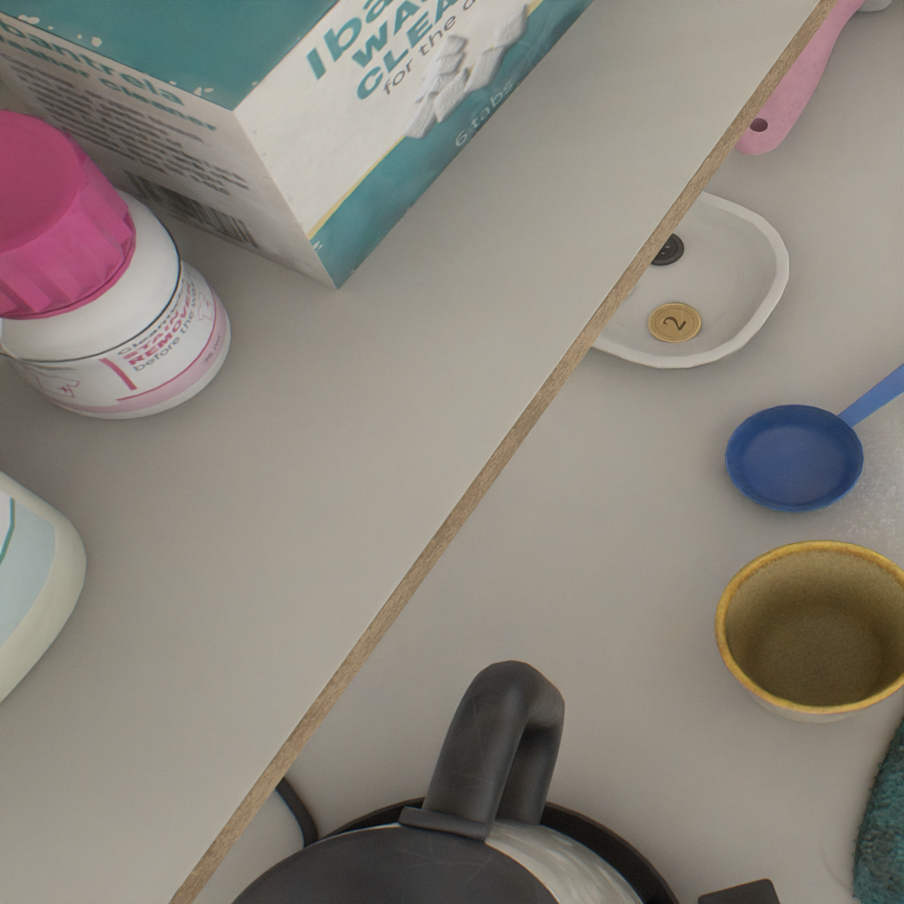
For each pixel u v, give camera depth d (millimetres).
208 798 431
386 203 482
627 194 499
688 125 508
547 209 497
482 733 718
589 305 485
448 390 475
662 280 1020
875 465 979
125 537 457
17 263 383
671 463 978
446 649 935
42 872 424
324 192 448
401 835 691
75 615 449
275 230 461
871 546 960
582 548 958
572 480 974
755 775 910
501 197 499
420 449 468
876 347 1008
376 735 917
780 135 1030
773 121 1029
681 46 519
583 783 908
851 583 893
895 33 1093
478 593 948
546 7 499
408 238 493
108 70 400
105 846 426
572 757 913
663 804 904
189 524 459
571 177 501
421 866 684
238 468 465
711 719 921
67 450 467
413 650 935
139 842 427
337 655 445
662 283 1019
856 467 964
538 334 482
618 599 947
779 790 907
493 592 948
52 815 429
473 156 504
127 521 459
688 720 921
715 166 516
